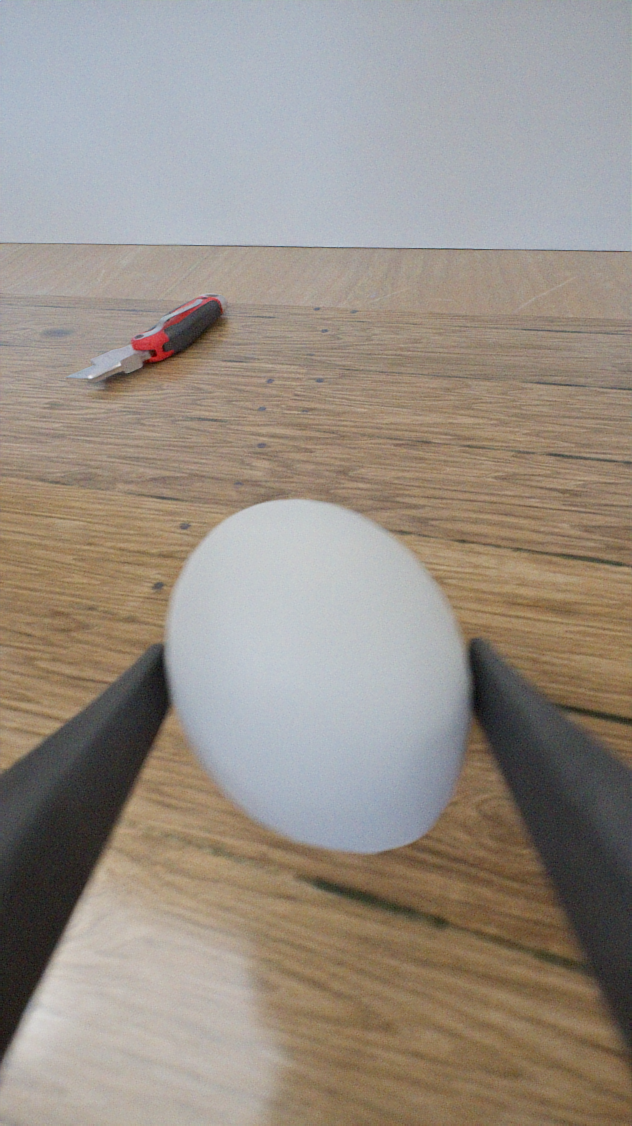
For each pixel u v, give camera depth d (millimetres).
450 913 140
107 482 280
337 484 265
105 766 66
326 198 473
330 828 70
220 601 74
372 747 66
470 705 84
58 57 433
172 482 276
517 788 70
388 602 73
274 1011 129
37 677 200
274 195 483
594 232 442
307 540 78
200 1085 122
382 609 72
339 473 271
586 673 185
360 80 395
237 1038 127
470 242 474
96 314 438
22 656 208
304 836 74
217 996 132
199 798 165
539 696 72
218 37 395
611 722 172
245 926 142
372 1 357
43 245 586
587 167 405
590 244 450
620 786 53
